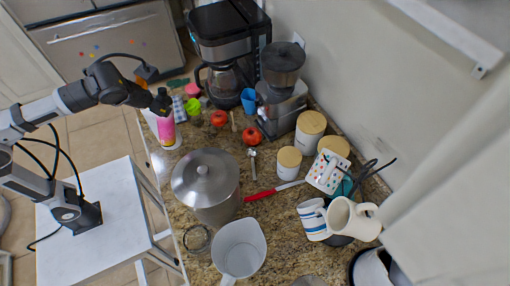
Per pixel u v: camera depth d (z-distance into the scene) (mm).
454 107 522
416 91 587
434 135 589
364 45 676
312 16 827
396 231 279
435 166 225
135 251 804
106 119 2293
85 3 1779
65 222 785
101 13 1866
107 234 833
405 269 291
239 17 882
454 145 202
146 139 1042
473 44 265
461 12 284
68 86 529
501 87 159
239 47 899
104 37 1989
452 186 193
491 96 165
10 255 1639
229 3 932
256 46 929
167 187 926
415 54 555
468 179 179
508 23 272
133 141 2161
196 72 1004
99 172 957
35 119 522
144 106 674
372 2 602
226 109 1107
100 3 1818
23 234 1750
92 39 1962
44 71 2155
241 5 924
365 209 547
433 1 297
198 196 685
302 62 779
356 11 656
